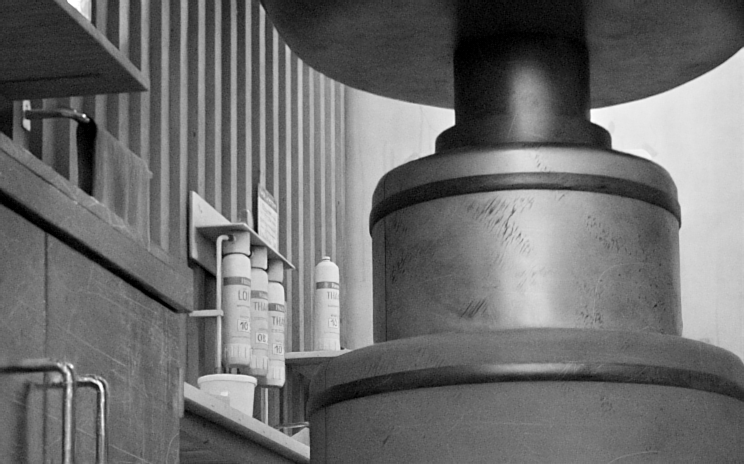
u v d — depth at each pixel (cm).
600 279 118.3
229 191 433.7
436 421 112.9
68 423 143.4
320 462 120.7
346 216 555.3
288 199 486.0
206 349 415.9
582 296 117.6
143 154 372.9
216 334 417.7
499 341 112.4
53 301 151.1
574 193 118.4
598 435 112.0
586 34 126.2
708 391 116.8
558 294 117.2
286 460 274.7
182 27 401.6
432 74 133.7
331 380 119.5
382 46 127.8
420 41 127.0
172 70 398.8
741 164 538.0
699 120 541.6
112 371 164.0
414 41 127.0
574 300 117.4
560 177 118.1
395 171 123.2
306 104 512.9
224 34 438.4
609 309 118.3
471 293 117.8
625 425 112.6
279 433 262.9
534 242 117.5
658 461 113.3
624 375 112.8
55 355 151.0
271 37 477.0
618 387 112.7
